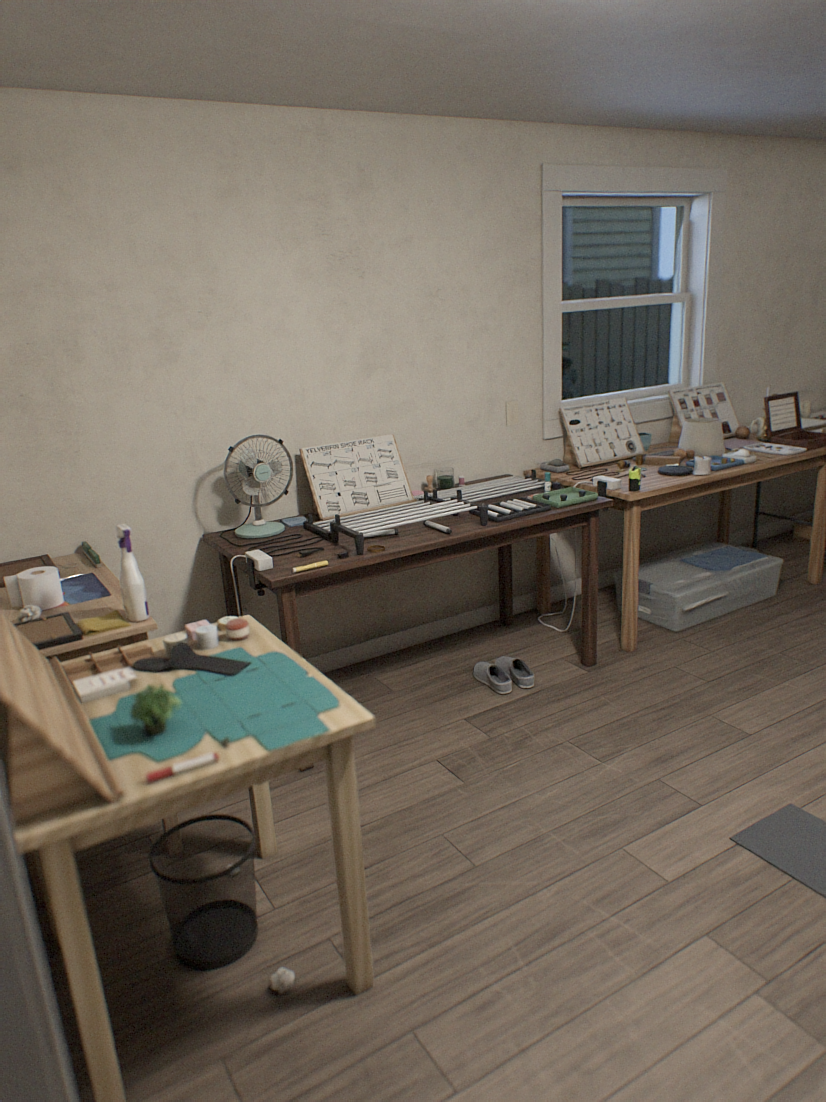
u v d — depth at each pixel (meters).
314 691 1.844
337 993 1.958
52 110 2.614
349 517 3.221
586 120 3.587
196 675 1.959
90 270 2.776
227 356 3.087
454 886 2.284
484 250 3.569
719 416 4.416
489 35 2.296
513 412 3.851
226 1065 1.793
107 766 1.557
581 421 3.969
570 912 2.166
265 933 2.157
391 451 3.454
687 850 2.373
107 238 2.781
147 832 2.601
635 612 3.608
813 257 4.735
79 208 2.716
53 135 2.631
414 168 3.308
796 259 4.661
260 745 1.639
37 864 2.085
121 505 3.010
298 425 3.303
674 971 1.965
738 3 2.162
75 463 2.893
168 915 2.037
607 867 2.323
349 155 3.154
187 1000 1.965
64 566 2.795
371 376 3.424
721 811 2.536
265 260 3.078
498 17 2.150
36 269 2.692
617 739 2.966
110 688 1.888
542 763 2.844
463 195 3.453
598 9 2.137
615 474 3.734
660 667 3.494
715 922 2.105
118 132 2.725
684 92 3.163
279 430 3.265
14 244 2.643
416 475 3.656
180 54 2.304
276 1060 1.797
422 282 3.446
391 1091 1.712
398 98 2.970
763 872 2.270
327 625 3.594
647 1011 1.862
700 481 3.578
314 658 3.585
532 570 4.157
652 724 3.052
